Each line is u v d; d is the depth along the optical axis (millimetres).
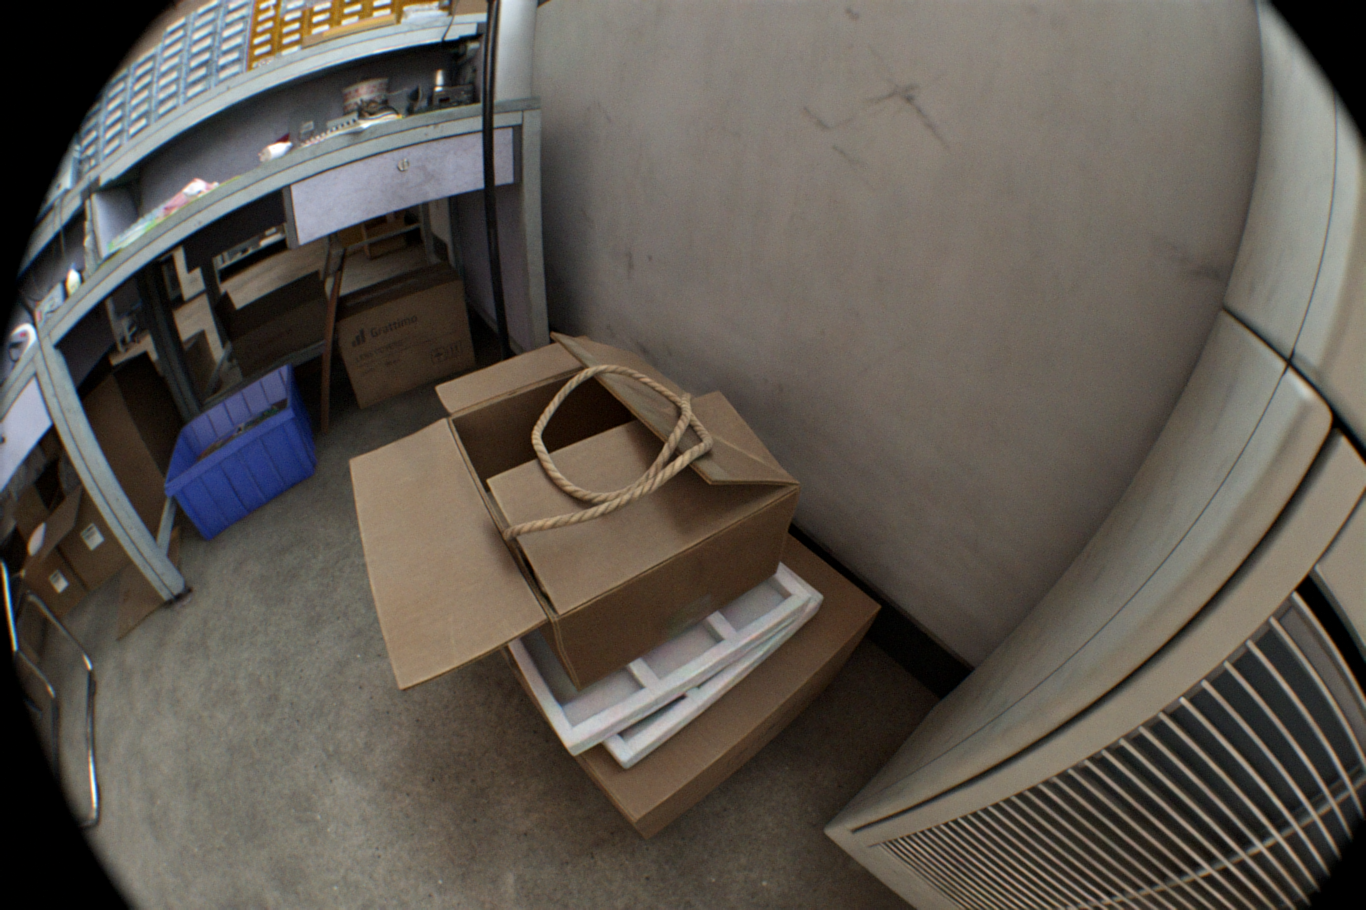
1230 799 106
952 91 344
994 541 558
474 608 317
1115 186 270
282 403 994
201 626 568
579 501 370
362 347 1099
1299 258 67
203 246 801
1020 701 268
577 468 384
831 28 389
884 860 442
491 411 513
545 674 434
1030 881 255
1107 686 175
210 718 438
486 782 557
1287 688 76
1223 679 123
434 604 314
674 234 796
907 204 463
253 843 311
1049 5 195
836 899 470
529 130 728
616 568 352
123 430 487
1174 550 158
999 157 351
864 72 402
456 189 717
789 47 445
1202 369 231
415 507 383
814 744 665
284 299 1152
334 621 696
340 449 1057
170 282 2236
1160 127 195
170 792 258
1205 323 252
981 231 412
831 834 532
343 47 495
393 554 341
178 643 507
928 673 725
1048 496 473
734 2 448
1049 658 277
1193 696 140
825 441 735
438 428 463
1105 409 381
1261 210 117
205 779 340
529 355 634
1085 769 211
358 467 408
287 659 605
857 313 591
